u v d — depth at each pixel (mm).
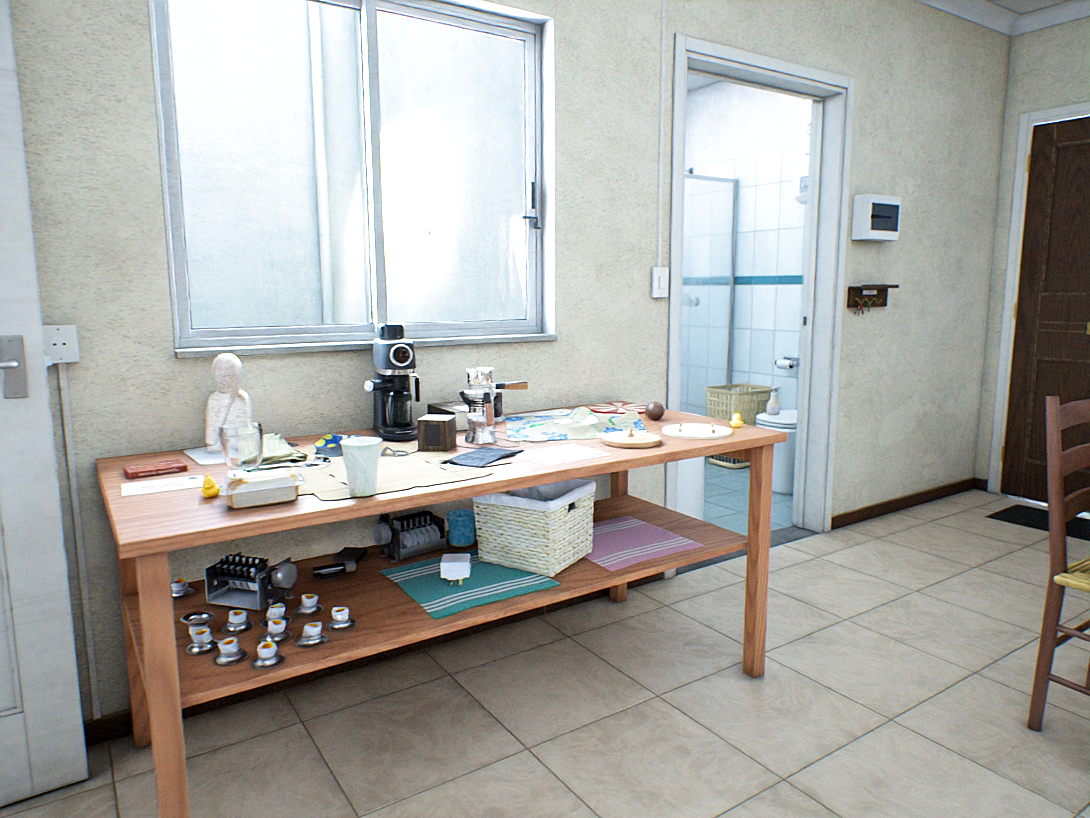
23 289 1608
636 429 2193
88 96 1767
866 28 3337
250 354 2021
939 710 2085
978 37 3846
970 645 2464
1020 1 3732
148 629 1296
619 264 2718
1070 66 3804
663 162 2776
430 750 1913
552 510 1923
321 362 2154
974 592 2893
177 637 1632
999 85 4016
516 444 2008
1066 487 3970
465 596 1844
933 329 3943
